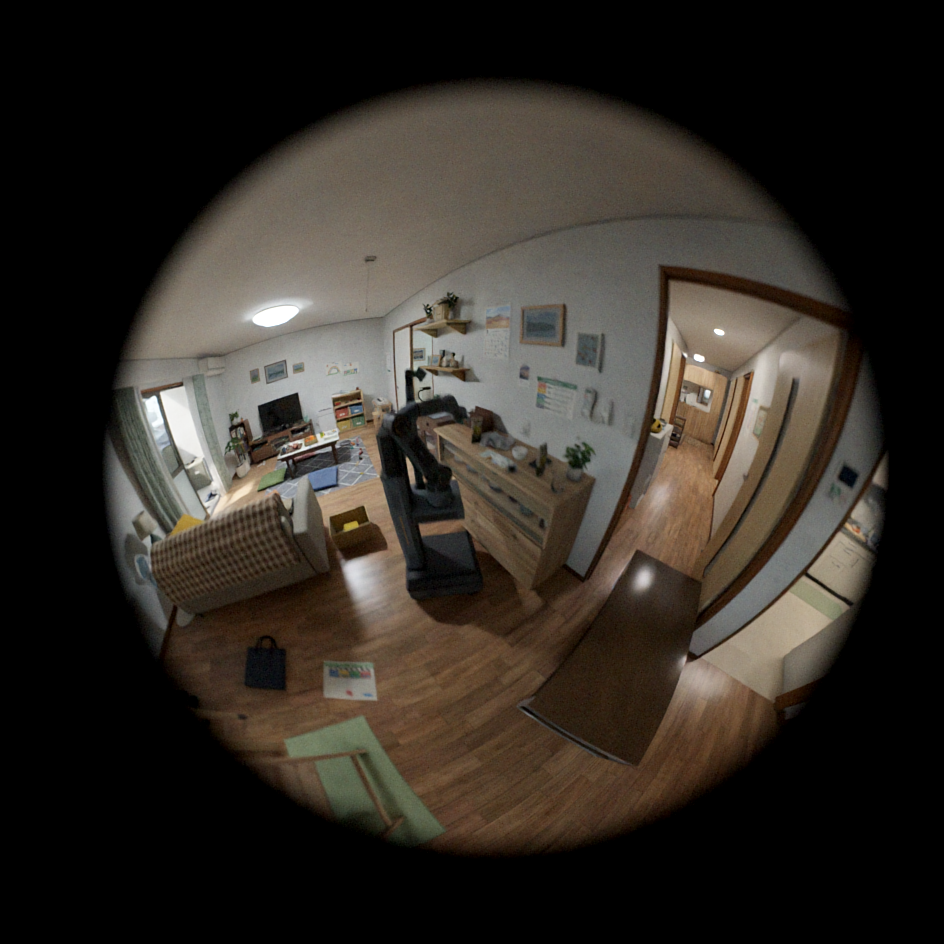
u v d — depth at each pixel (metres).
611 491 1.226
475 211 0.683
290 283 0.949
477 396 2.008
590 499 1.365
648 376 0.865
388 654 0.996
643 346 0.827
